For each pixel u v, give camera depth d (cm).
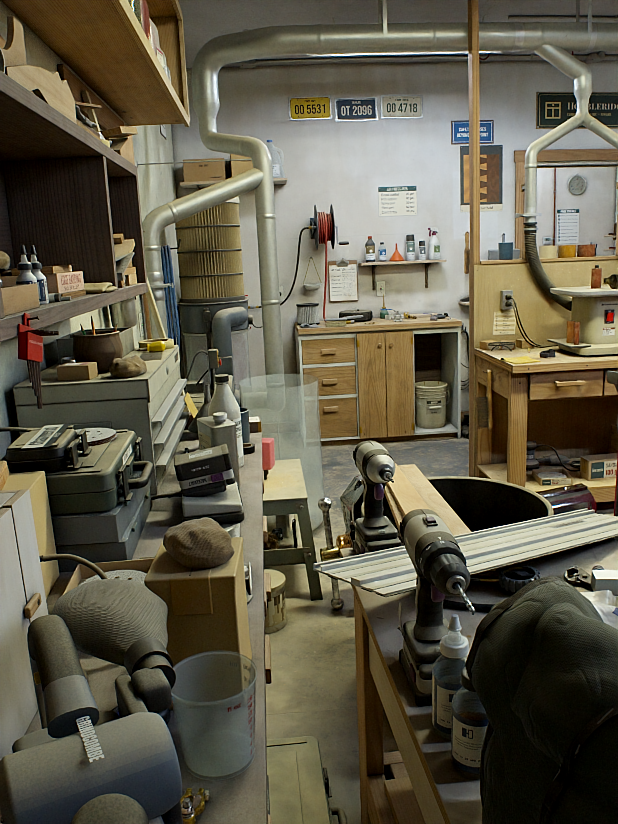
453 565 84.8
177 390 202.6
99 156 165.4
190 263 421.8
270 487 305.1
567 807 54.0
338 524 378.9
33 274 124.3
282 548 309.3
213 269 421.7
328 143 530.5
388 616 116.8
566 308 392.3
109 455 134.7
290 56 491.9
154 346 205.4
